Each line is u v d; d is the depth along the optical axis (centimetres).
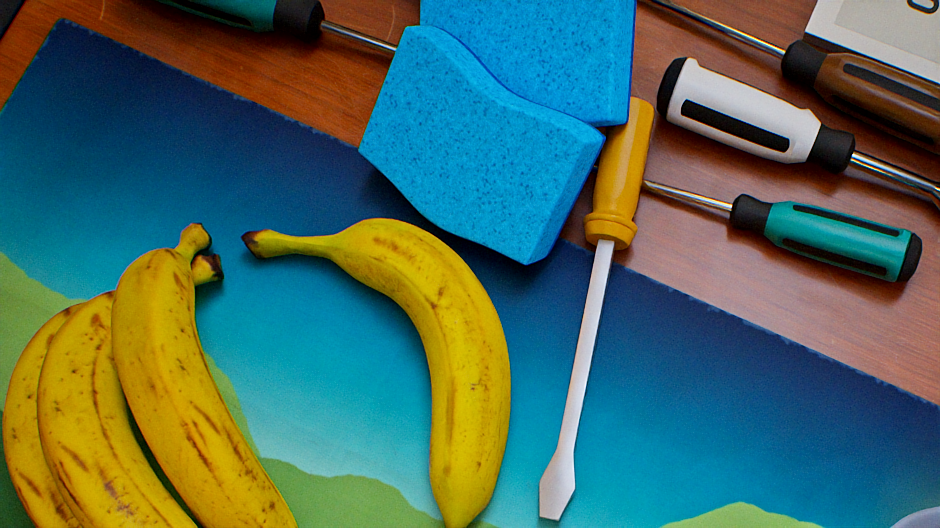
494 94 55.4
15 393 55.2
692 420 58.7
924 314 60.0
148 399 51.1
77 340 53.2
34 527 57.4
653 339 59.5
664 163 61.5
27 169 61.0
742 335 59.6
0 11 62.4
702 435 58.6
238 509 52.7
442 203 57.8
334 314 59.6
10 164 61.0
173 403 51.0
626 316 59.8
